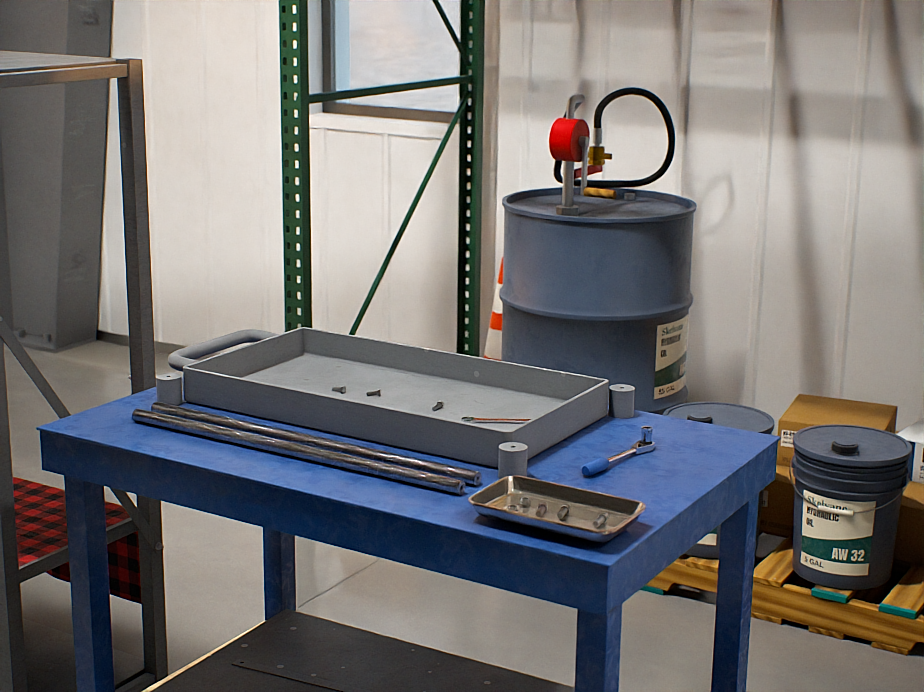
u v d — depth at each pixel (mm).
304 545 4566
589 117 5340
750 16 4955
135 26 6353
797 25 4880
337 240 6040
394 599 4198
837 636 3993
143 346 3305
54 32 6394
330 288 6111
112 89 6498
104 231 6701
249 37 6051
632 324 4383
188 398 2872
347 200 5971
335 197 5999
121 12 6376
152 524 3416
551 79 5386
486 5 5458
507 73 5473
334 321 6137
